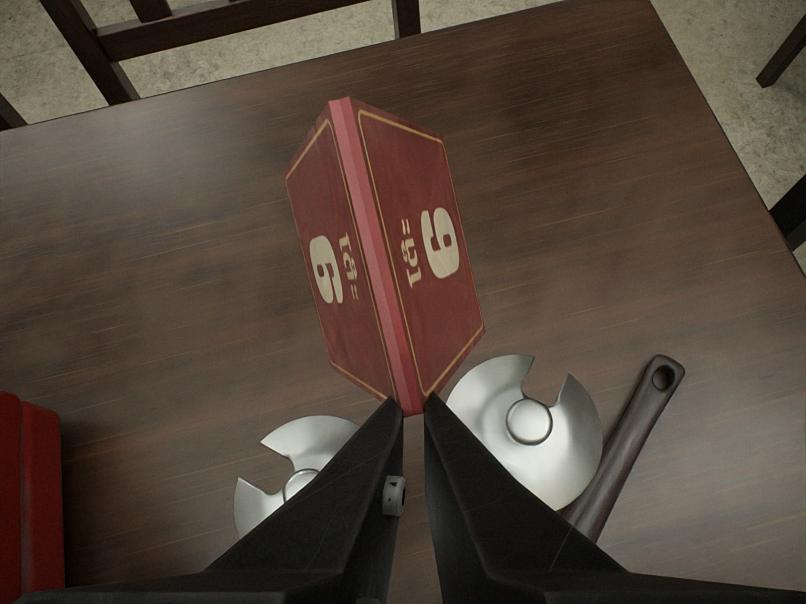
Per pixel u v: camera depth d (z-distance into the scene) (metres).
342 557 0.072
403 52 0.460
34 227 0.417
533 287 0.382
